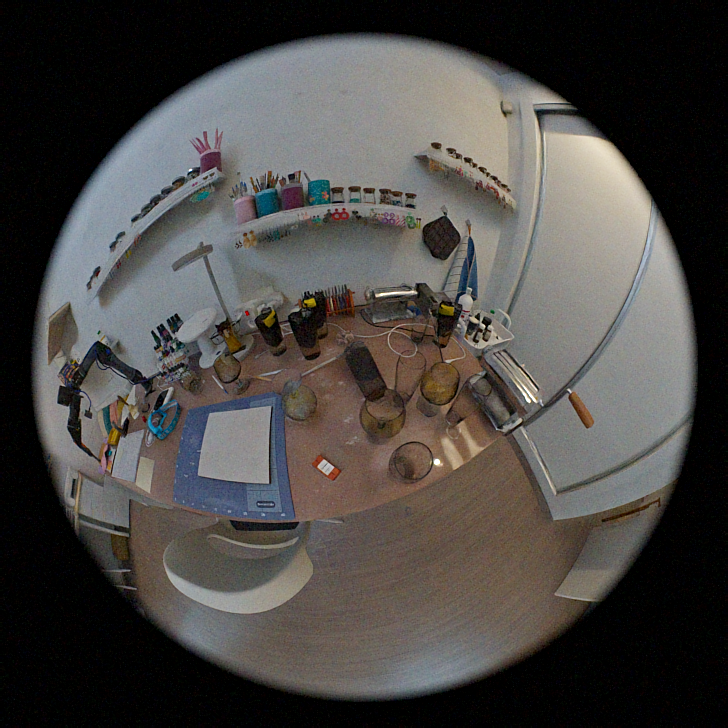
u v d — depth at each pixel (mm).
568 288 326
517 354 823
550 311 493
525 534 328
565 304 378
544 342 587
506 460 791
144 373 416
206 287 419
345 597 267
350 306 654
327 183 290
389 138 189
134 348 296
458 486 750
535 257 453
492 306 896
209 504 171
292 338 587
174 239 197
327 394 414
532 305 609
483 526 509
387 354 514
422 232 557
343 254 567
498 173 248
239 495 213
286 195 279
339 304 631
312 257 537
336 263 587
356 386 431
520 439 771
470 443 304
